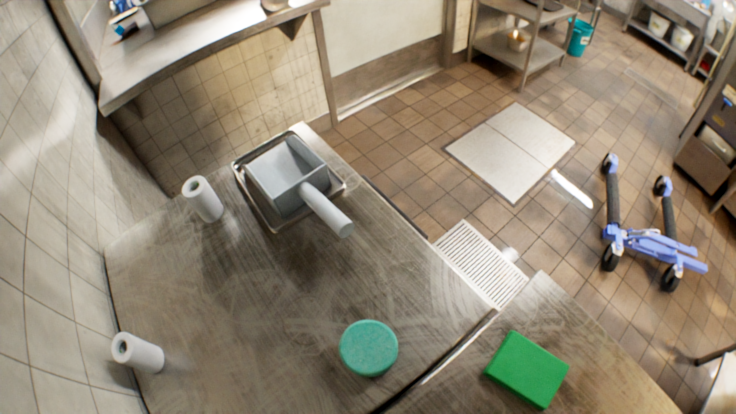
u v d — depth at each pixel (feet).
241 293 1.426
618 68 7.244
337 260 1.509
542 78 6.767
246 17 3.072
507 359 1.128
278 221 1.647
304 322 1.336
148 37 3.296
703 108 4.029
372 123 5.985
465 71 6.944
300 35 4.326
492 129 5.727
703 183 4.338
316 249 1.550
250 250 1.563
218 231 1.641
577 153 5.292
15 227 0.828
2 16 0.900
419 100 6.335
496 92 6.429
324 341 1.282
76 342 0.914
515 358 1.125
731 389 1.785
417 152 5.477
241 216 1.691
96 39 3.365
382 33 5.480
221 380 1.175
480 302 1.337
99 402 0.813
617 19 9.886
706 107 3.781
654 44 8.701
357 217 1.645
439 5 5.792
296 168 1.833
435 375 1.167
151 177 4.040
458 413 1.062
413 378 1.170
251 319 1.348
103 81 2.715
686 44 7.136
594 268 3.961
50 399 0.564
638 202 4.544
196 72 3.681
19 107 1.105
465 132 5.701
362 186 1.761
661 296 3.500
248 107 4.590
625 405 0.937
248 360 1.234
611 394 0.987
